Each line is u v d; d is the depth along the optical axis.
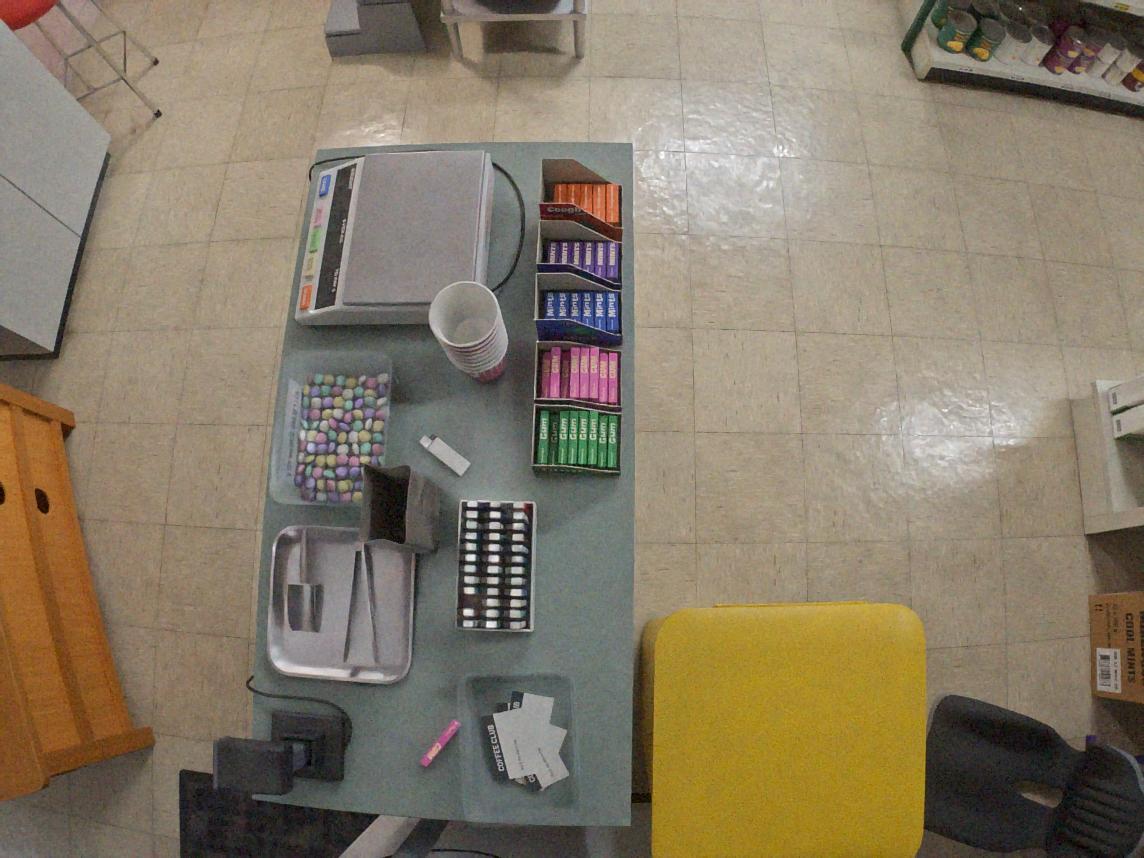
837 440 1.902
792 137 2.132
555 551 0.945
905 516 1.853
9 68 1.524
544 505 0.960
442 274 0.948
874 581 1.812
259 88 2.188
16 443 1.598
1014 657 1.758
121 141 2.150
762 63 2.204
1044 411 1.924
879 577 1.815
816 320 1.984
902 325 1.983
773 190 2.084
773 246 2.038
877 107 2.169
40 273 1.780
